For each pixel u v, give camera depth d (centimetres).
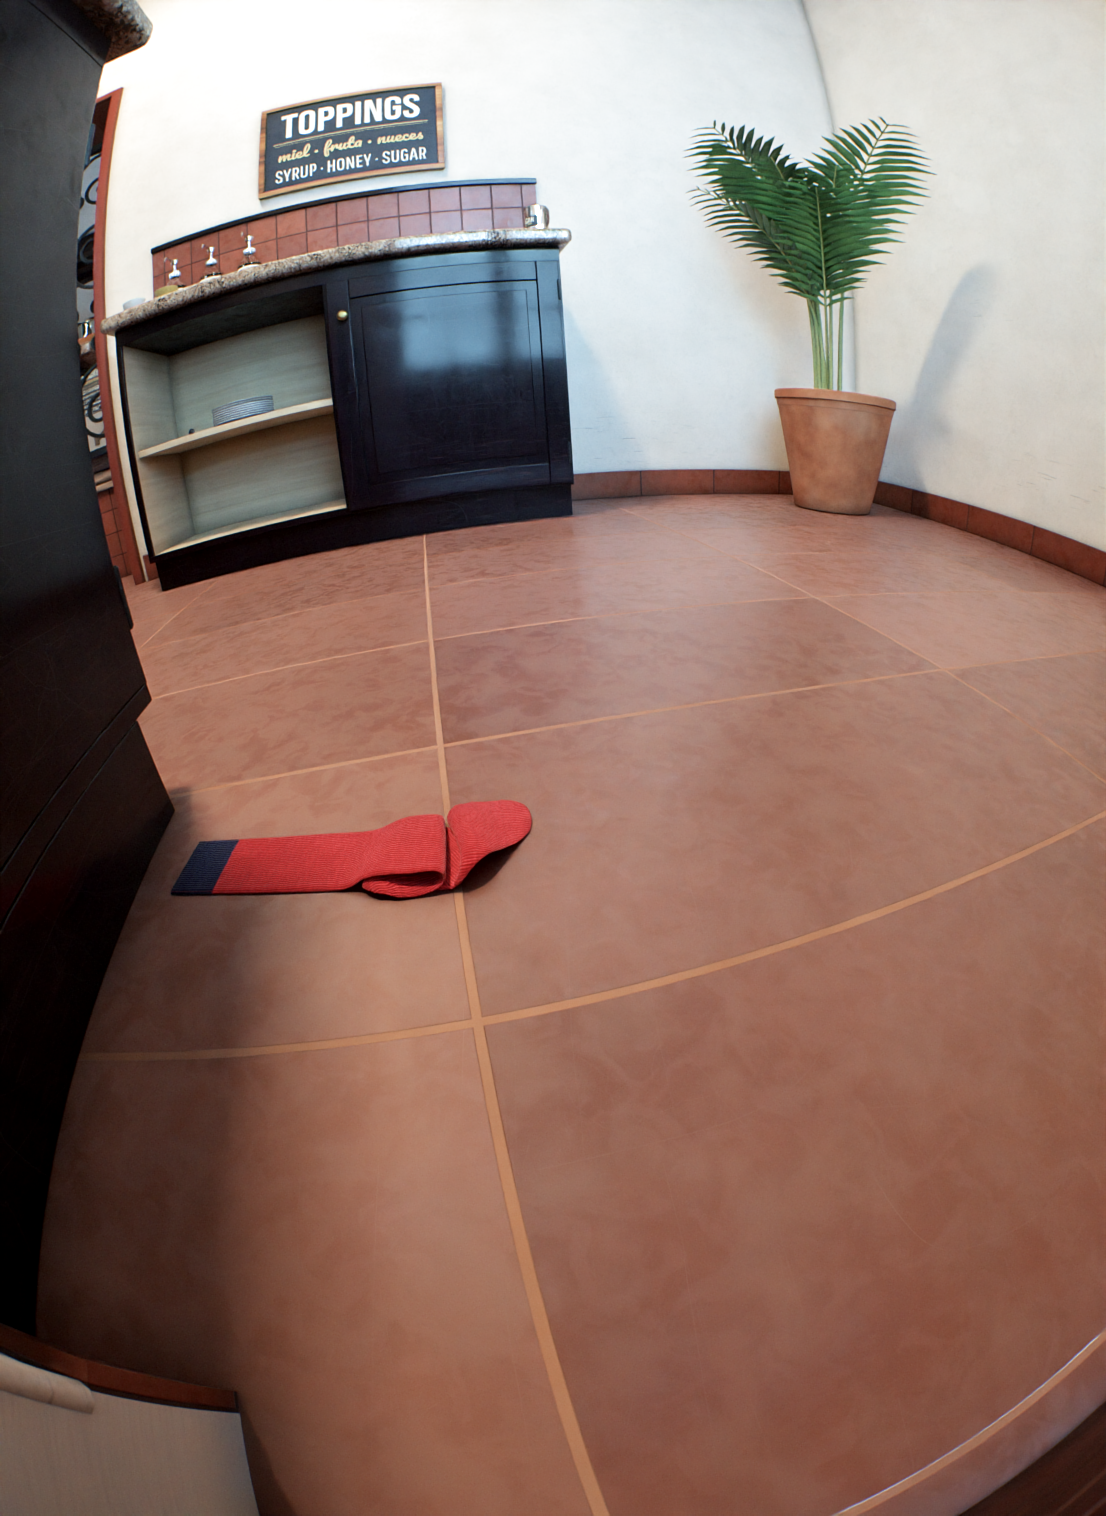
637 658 71.3
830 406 151.6
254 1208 20.3
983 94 55.8
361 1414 12.3
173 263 112.7
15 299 18.3
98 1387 5.9
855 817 43.1
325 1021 30.4
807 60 100.4
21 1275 11.9
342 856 42.5
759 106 119.2
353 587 114.4
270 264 103.6
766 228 125.7
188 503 166.1
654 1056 28.1
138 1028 28.7
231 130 91.9
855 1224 18.8
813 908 35.8
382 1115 25.5
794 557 116.8
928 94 74.1
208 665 83.6
